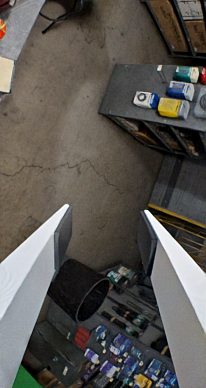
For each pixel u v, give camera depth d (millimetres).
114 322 2420
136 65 2019
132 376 1874
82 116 2057
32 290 52
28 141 1665
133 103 2003
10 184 1660
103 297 2256
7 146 1527
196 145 2405
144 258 85
